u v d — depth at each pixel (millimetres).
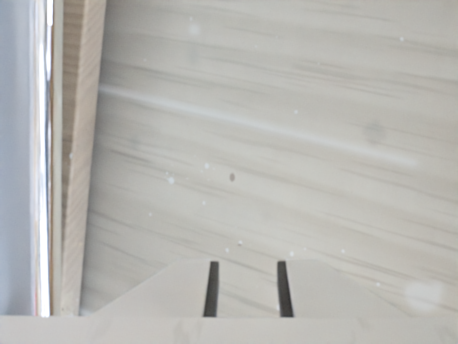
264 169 396
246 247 407
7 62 338
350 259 376
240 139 401
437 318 113
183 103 418
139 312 154
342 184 373
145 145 435
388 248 364
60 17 306
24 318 118
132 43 431
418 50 345
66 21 427
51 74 310
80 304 478
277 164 391
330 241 380
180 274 177
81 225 455
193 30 408
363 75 360
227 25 397
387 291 367
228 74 400
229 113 403
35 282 337
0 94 339
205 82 408
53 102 314
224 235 414
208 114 410
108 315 152
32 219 330
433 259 353
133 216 446
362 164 366
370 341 107
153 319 116
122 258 455
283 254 396
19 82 346
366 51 358
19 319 118
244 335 110
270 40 385
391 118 356
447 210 346
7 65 338
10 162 352
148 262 444
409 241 358
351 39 361
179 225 429
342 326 112
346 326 112
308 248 387
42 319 117
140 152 438
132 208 446
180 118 420
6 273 365
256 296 408
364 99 362
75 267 459
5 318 118
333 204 377
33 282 338
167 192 431
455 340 106
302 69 377
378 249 367
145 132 434
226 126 405
